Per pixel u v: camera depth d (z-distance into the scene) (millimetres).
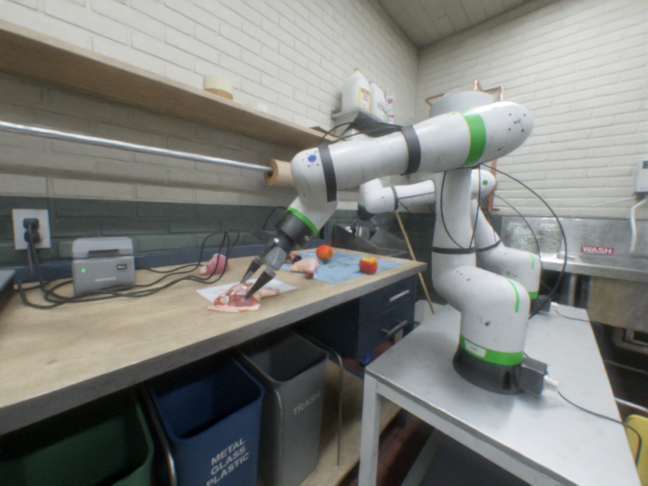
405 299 1148
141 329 462
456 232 713
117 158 859
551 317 965
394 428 1277
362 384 1406
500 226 2039
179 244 1031
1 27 490
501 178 2018
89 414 732
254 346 1144
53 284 699
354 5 1691
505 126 495
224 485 637
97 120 816
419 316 2418
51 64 617
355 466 1077
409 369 619
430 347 725
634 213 1535
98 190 831
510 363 540
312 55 1461
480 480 801
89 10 776
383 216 2231
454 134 496
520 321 532
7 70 646
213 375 972
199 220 1083
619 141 1563
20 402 282
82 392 322
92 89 750
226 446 626
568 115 1723
